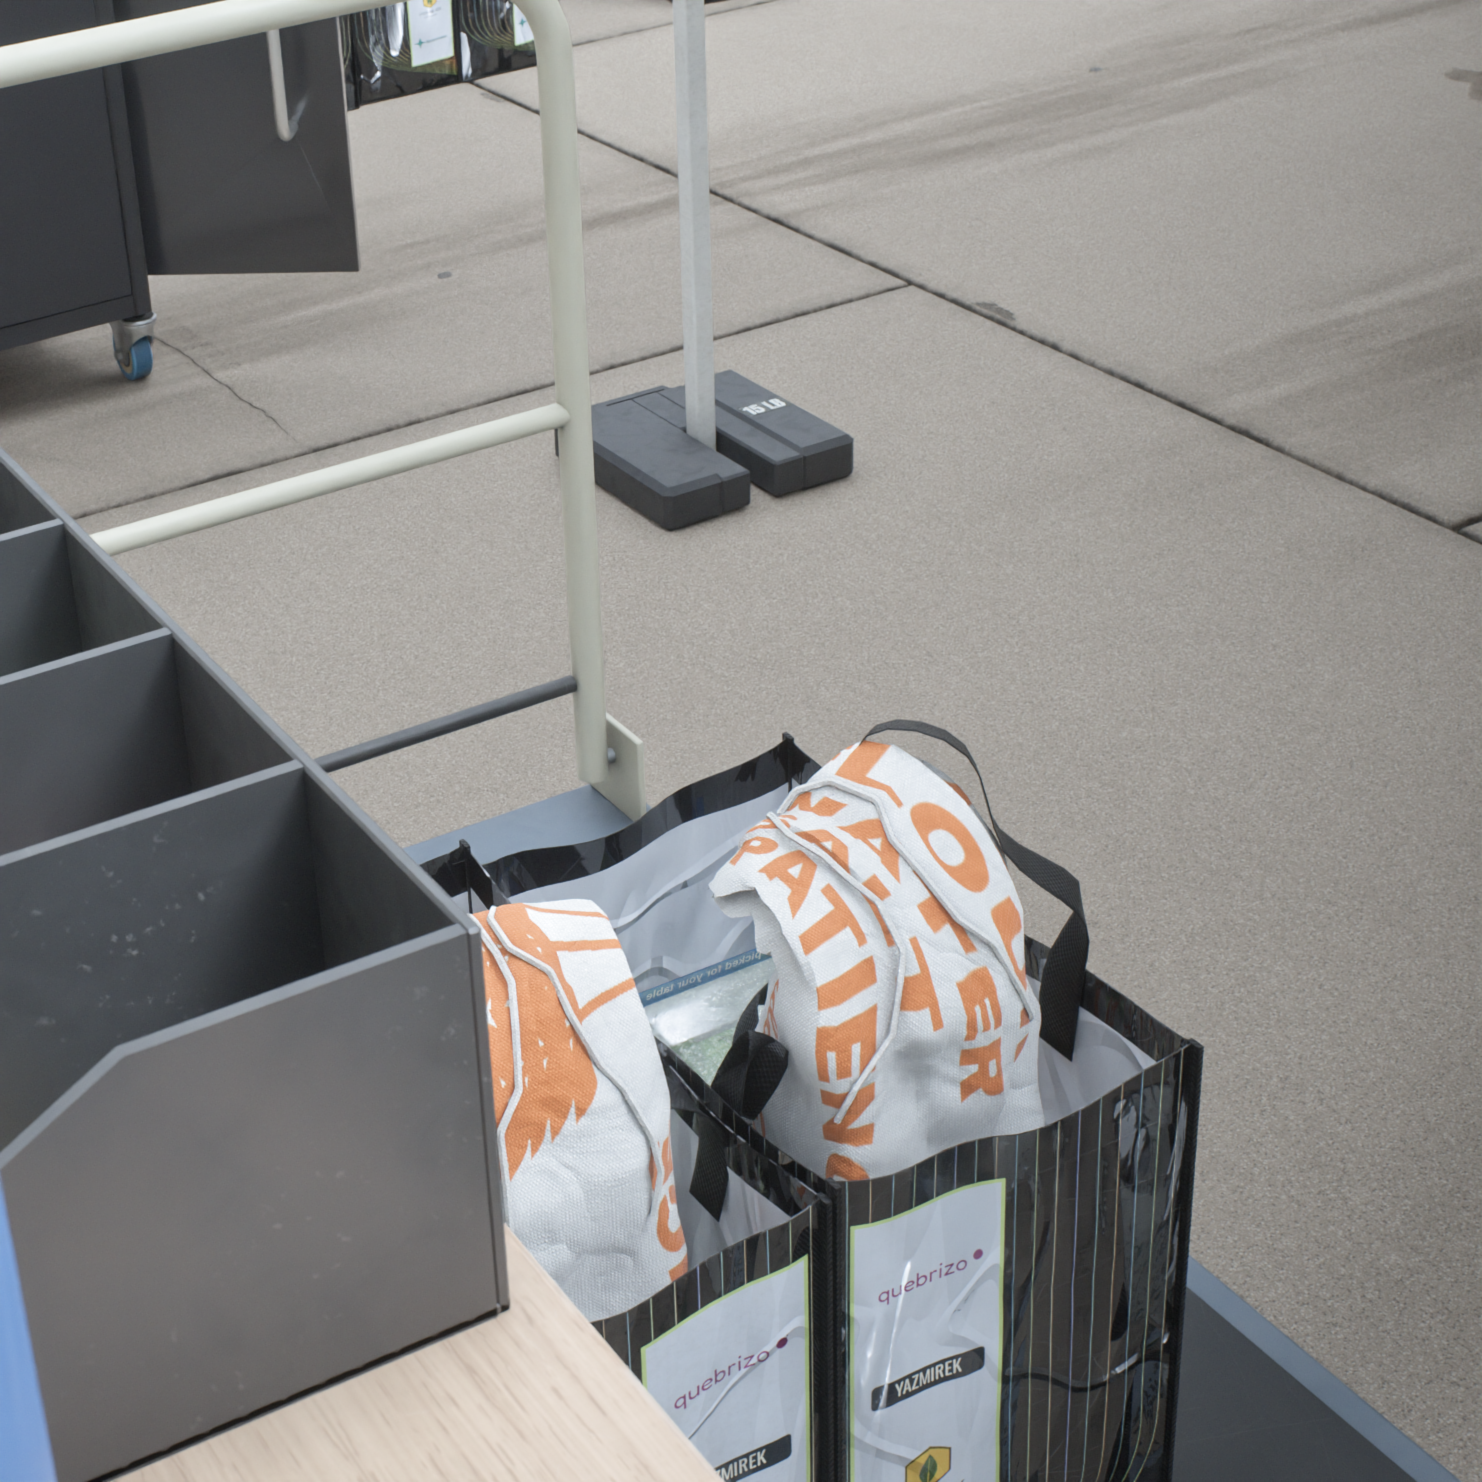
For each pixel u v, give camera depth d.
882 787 1.208
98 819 0.720
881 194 3.909
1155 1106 1.202
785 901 1.187
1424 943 2.162
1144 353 3.296
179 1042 0.546
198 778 0.722
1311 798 2.368
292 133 3.289
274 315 3.679
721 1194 1.207
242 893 0.645
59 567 0.781
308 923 0.658
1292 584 2.727
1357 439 3.022
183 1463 0.587
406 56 4.540
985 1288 1.197
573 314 1.870
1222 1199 1.911
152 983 0.643
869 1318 1.167
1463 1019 2.070
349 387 3.421
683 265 2.991
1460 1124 1.961
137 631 0.737
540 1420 0.590
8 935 0.619
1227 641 2.633
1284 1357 1.497
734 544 2.920
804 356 3.382
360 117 4.487
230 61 3.297
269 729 0.657
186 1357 0.581
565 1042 1.116
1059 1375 1.246
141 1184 0.556
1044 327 3.399
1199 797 2.385
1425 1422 1.707
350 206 3.358
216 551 3.019
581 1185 1.119
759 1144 1.175
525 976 1.123
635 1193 1.131
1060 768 2.449
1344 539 2.806
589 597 1.973
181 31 1.655
